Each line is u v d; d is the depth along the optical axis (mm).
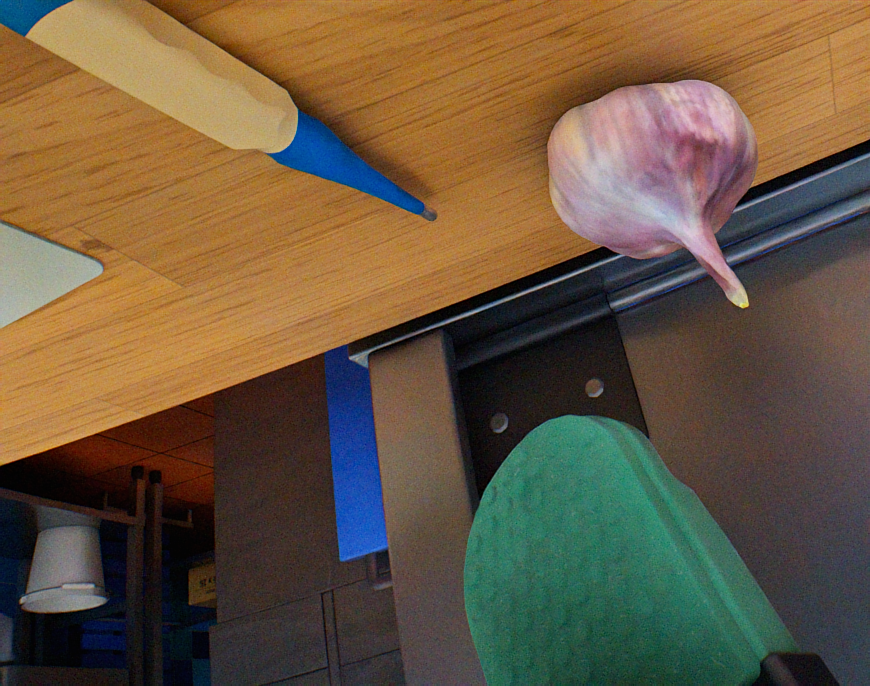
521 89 210
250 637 1113
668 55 218
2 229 187
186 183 197
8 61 154
